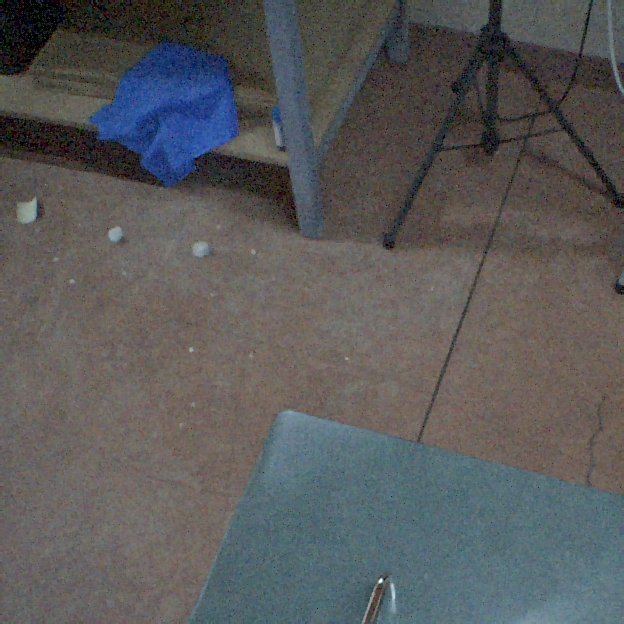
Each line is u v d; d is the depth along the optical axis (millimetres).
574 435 1852
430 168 2191
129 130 1952
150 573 1725
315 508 615
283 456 633
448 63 2367
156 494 1801
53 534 1763
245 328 1981
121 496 1800
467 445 1844
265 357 1946
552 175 2177
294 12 1647
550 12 2190
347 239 2092
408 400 1893
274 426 645
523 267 2049
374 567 595
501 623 577
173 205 2150
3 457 1843
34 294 2035
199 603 585
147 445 1852
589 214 2119
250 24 2062
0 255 2091
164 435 1862
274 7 1612
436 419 1872
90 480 1816
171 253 2081
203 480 1814
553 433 1854
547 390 1901
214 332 1978
